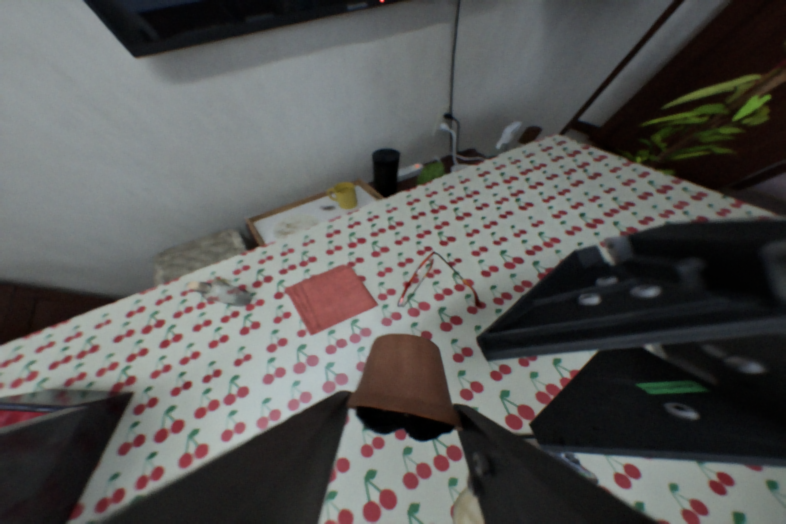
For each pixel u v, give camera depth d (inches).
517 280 12.73
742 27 39.20
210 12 13.78
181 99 18.21
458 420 3.13
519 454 2.05
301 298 13.14
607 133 62.22
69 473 8.81
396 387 3.30
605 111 62.56
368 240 15.27
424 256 14.17
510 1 21.40
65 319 28.35
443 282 13.06
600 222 14.44
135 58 14.27
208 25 14.21
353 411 9.97
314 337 11.94
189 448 9.74
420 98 26.88
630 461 8.36
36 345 13.09
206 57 16.64
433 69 24.34
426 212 16.24
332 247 15.21
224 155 23.64
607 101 61.13
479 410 9.60
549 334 2.85
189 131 20.43
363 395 3.35
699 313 2.26
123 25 12.95
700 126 37.31
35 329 25.41
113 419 10.27
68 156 18.58
